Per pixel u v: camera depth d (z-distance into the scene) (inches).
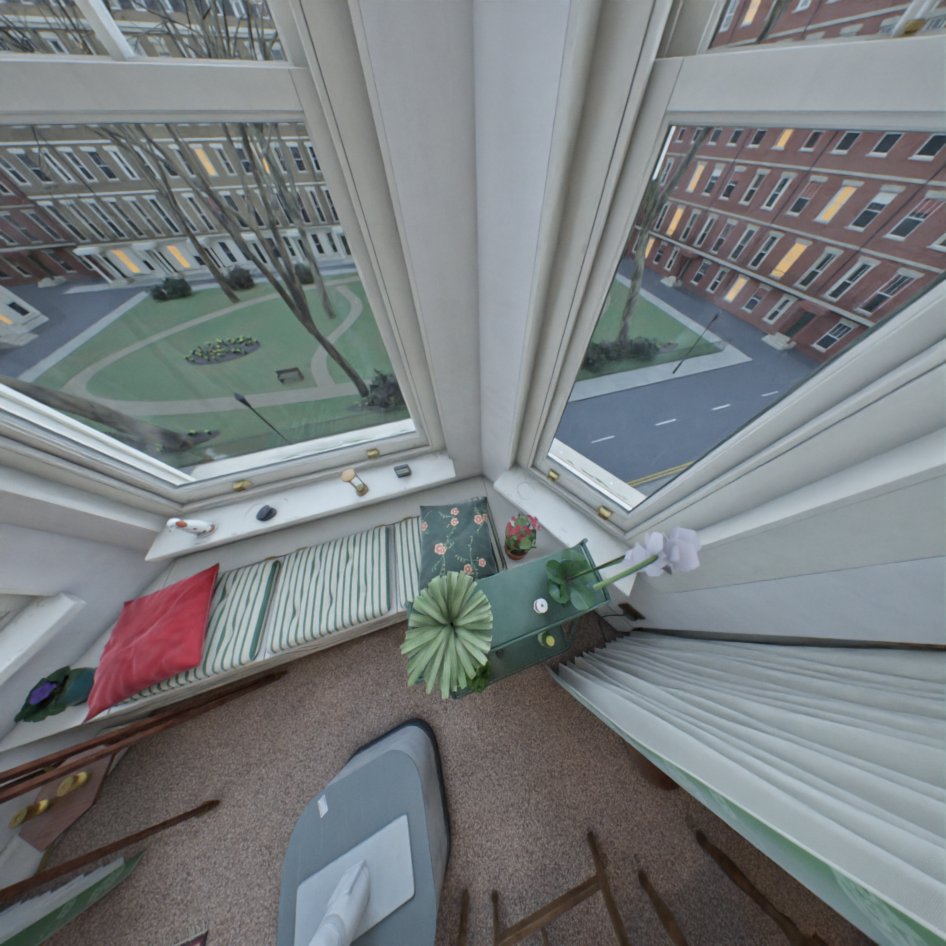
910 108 7.90
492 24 11.37
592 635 48.01
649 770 36.98
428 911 24.65
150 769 37.24
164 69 11.76
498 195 15.86
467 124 14.22
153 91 12.09
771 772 12.82
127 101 12.07
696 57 9.94
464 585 19.00
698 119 10.89
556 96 11.40
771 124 9.88
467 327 24.26
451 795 36.24
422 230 17.40
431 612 18.41
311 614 33.69
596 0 9.91
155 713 40.88
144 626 29.28
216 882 31.63
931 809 9.43
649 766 37.11
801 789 11.55
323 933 20.07
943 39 7.08
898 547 12.56
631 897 31.30
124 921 29.87
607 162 13.00
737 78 9.62
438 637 17.21
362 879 24.74
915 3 7.79
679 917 30.45
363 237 18.92
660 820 34.93
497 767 37.91
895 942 7.58
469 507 39.55
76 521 27.79
